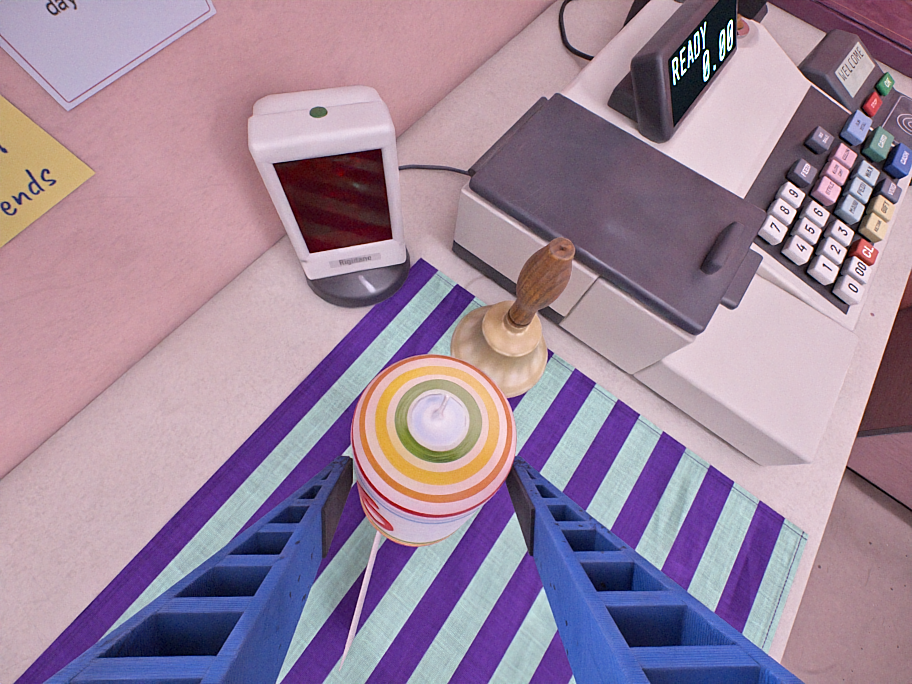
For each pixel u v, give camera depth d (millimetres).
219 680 53
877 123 436
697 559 289
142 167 230
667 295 254
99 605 255
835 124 387
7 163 181
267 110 232
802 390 291
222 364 319
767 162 354
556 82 469
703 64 321
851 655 928
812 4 532
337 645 256
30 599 255
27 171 188
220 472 289
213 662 55
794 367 298
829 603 965
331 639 257
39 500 276
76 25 172
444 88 438
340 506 115
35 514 273
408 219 383
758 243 324
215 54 226
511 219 284
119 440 293
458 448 111
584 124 305
